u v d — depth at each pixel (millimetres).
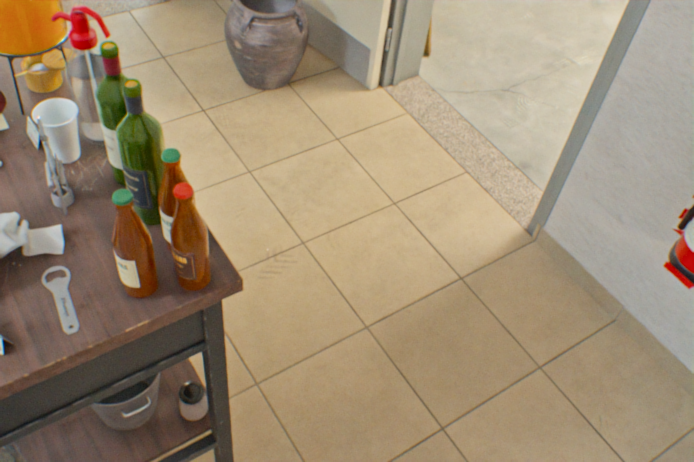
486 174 2764
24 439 1676
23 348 1109
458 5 3567
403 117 2943
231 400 2030
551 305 2371
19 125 1437
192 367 1844
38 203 1307
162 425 1733
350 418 2030
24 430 1240
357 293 2324
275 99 2938
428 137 2875
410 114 2961
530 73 3240
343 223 2521
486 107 3042
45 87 1501
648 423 2114
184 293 1207
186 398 1685
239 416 2001
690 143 1868
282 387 2073
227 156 2687
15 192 1319
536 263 2487
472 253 2488
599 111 2090
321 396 2066
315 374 2112
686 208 1952
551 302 2379
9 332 1125
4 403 1166
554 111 3071
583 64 3330
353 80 3075
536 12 3597
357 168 2714
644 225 2104
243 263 2359
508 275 2438
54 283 1192
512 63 3278
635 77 1938
